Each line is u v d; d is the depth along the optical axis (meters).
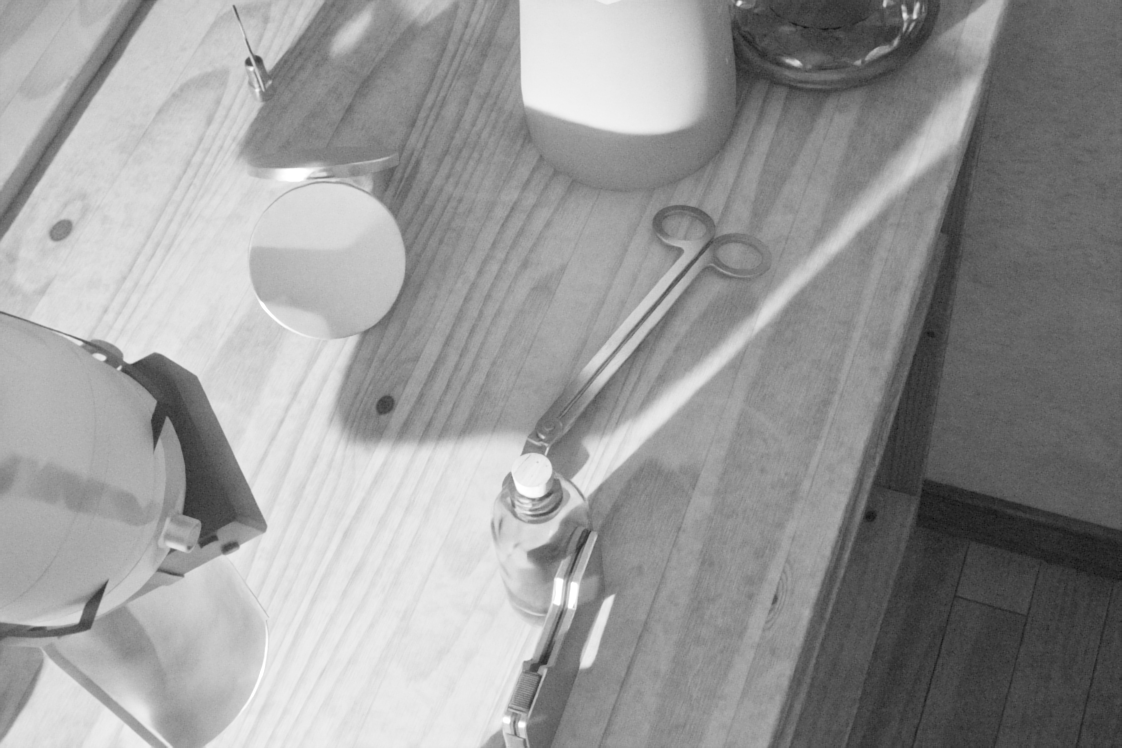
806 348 0.824
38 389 0.430
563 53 0.819
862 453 0.794
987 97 1.241
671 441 0.803
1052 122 1.264
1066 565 1.716
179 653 0.704
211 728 0.674
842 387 0.811
